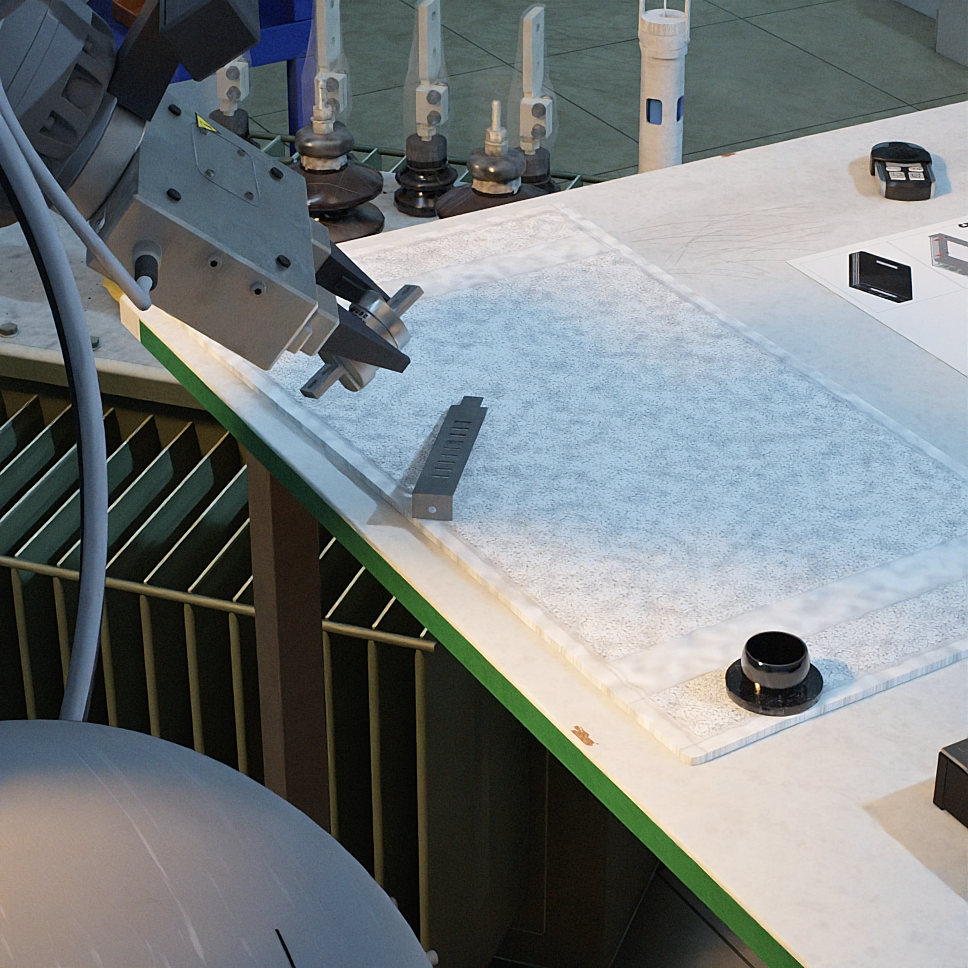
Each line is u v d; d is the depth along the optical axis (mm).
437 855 1728
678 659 1029
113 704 1740
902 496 1143
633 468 1166
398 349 1057
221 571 1714
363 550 1127
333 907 495
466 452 1164
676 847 933
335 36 2058
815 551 1102
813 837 932
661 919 2134
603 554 1100
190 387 1275
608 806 975
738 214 1430
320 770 1462
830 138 1531
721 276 1358
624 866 2013
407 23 4103
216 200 997
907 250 1386
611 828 1944
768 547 1105
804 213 1432
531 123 2000
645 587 1077
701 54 3972
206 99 3199
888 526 1120
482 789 1817
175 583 1723
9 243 2018
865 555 1099
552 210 1424
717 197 1451
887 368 1263
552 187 2029
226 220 987
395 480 1158
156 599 1696
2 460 1873
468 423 1205
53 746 502
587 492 1147
